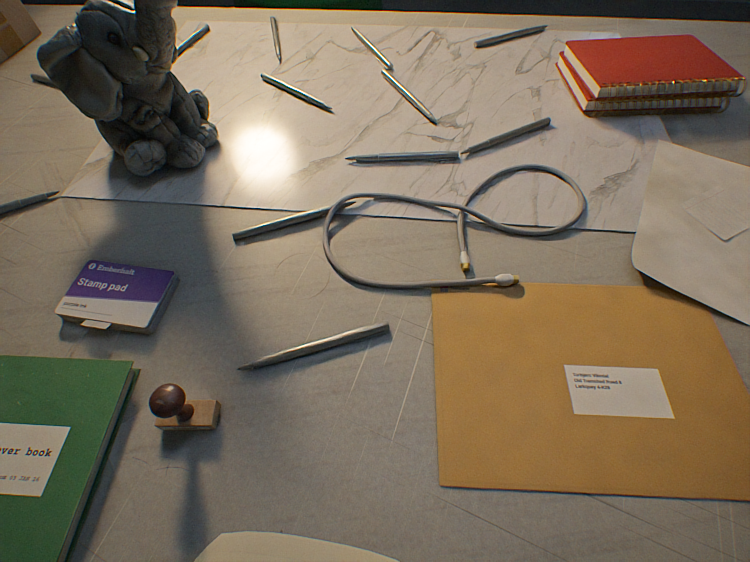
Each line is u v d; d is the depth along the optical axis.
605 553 0.346
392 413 0.415
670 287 0.476
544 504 0.367
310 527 0.362
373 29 0.849
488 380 0.428
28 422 0.393
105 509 0.373
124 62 0.490
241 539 0.357
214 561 0.349
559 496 0.371
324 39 0.831
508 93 0.713
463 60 0.775
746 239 0.526
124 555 0.353
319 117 0.687
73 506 0.352
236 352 0.456
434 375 0.436
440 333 0.460
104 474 0.389
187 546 0.356
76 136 0.678
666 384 0.421
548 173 0.600
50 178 0.622
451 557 0.347
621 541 0.350
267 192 0.591
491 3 2.573
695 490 0.368
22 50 0.842
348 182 0.599
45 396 0.407
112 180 0.613
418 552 0.350
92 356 0.457
